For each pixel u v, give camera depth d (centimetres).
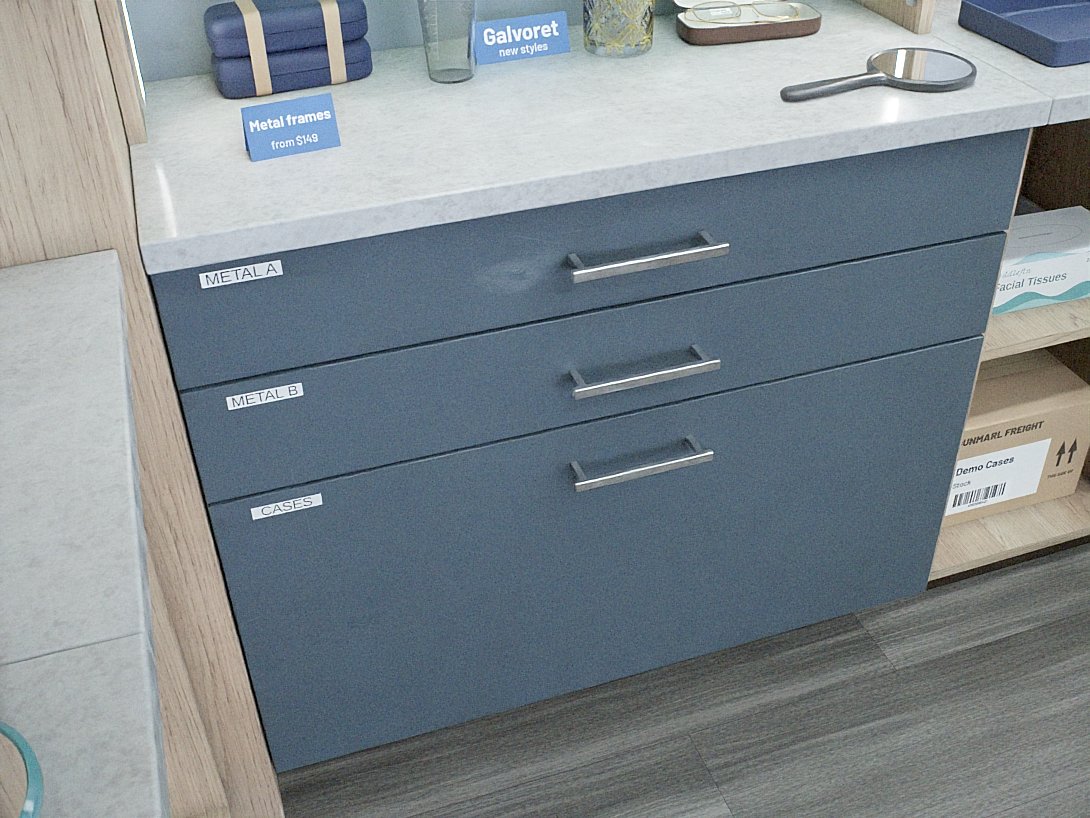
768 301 122.6
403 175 104.4
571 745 151.0
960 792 143.6
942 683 158.0
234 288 101.9
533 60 128.7
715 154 108.0
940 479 148.2
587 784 146.0
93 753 53.2
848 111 114.9
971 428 158.9
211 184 103.8
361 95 121.0
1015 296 149.1
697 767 147.8
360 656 131.8
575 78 123.8
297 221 98.1
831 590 153.4
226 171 106.1
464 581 130.6
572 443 124.6
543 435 122.6
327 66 121.9
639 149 108.1
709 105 116.8
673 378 118.9
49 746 53.5
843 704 155.5
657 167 106.7
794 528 144.1
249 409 109.2
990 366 171.0
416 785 146.4
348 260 104.1
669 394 125.2
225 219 98.0
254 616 123.4
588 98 118.9
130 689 56.3
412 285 107.6
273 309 104.3
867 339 130.3
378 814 143.0
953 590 172.4
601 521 132.4
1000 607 169.3
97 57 91.8
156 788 51.7
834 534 147.3
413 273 106.9
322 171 105.5
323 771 148.3
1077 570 175.2
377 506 120.6
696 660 162.5
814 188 116.4
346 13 119.8
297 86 121.9
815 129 111.3
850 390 133.9
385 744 151.7
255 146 107.3
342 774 147.9
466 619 134.0
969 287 131.1
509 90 121.2
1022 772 145.7
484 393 117.1
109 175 91.1
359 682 134.0
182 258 96.6
